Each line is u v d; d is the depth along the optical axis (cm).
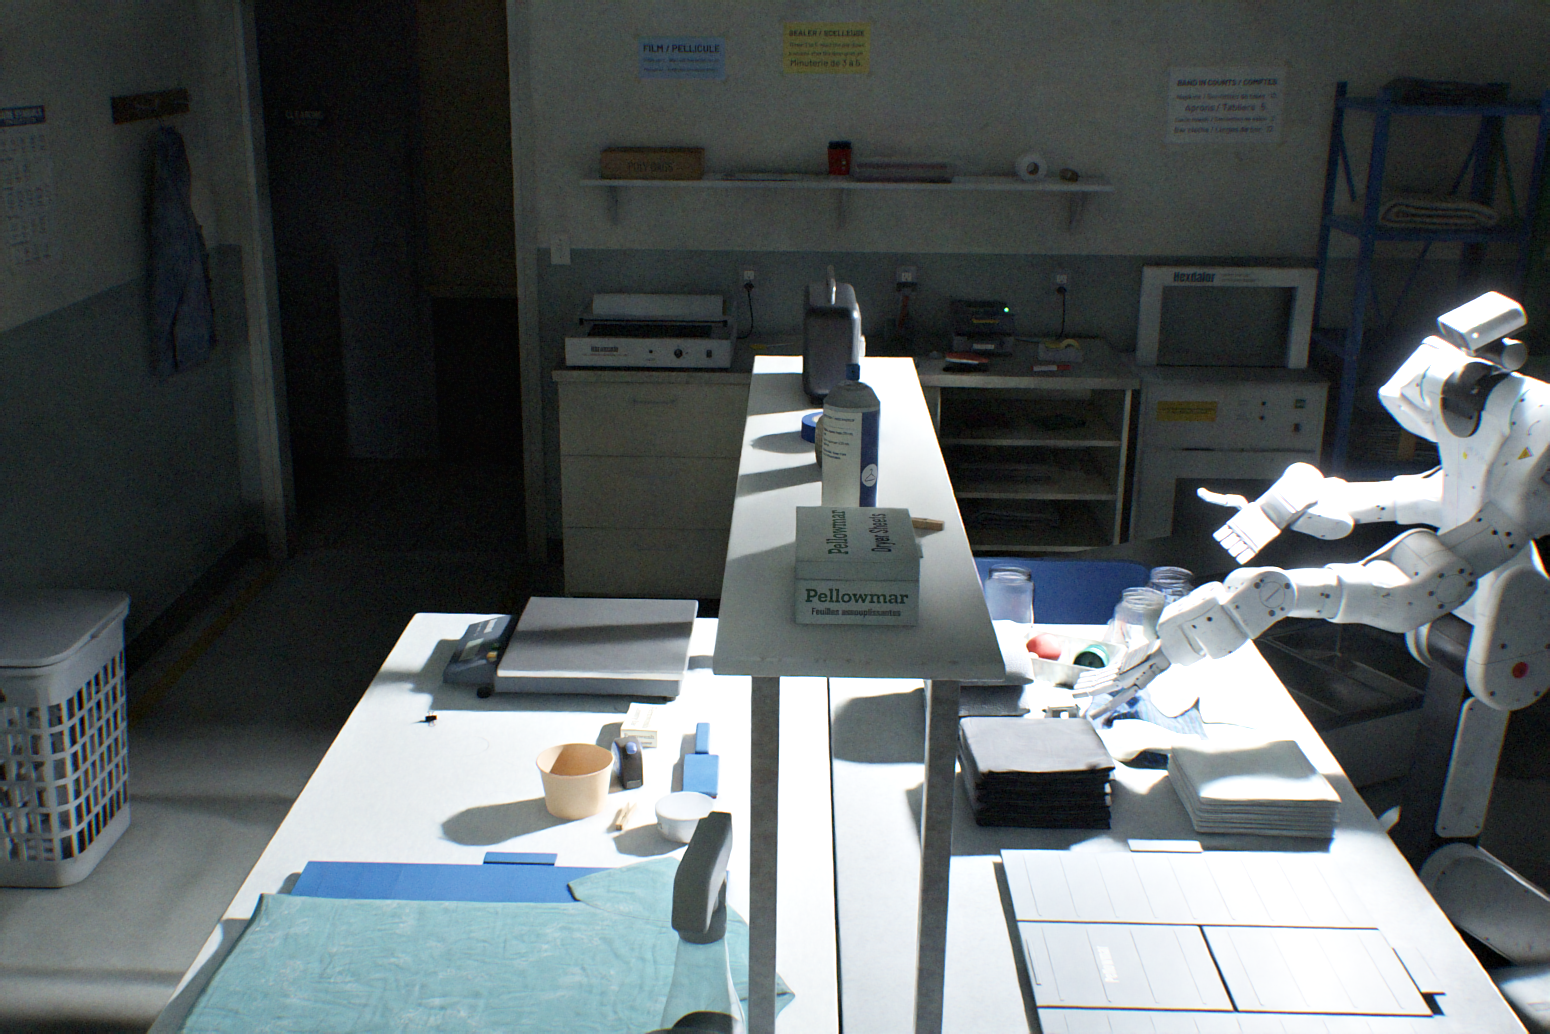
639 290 582.6
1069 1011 189.0
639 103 562.3
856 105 560.3
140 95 507.4
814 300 252.5
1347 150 560.0
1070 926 206.5
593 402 530.5
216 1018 185.0
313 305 732.2
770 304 582.8
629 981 193.3
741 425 531.4
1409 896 216.8
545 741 260.4
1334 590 248.0
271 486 608.7
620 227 575.8
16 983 350.4
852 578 160.7
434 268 725.1
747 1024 187.0
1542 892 310.7
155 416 527.4
